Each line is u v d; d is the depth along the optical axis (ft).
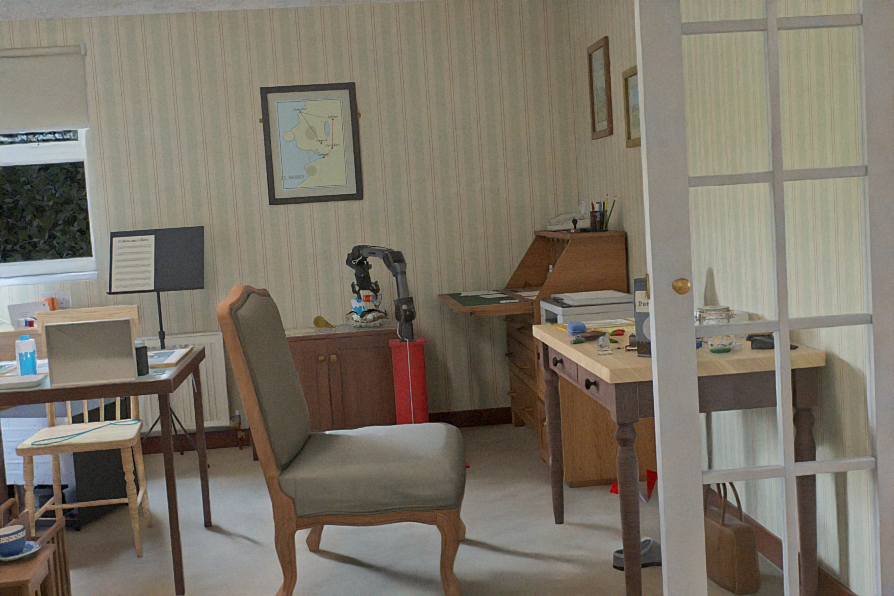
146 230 18.066
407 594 11.243
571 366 11.765
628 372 9.585
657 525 13.020
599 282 16.367
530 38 19.091
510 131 19.181
